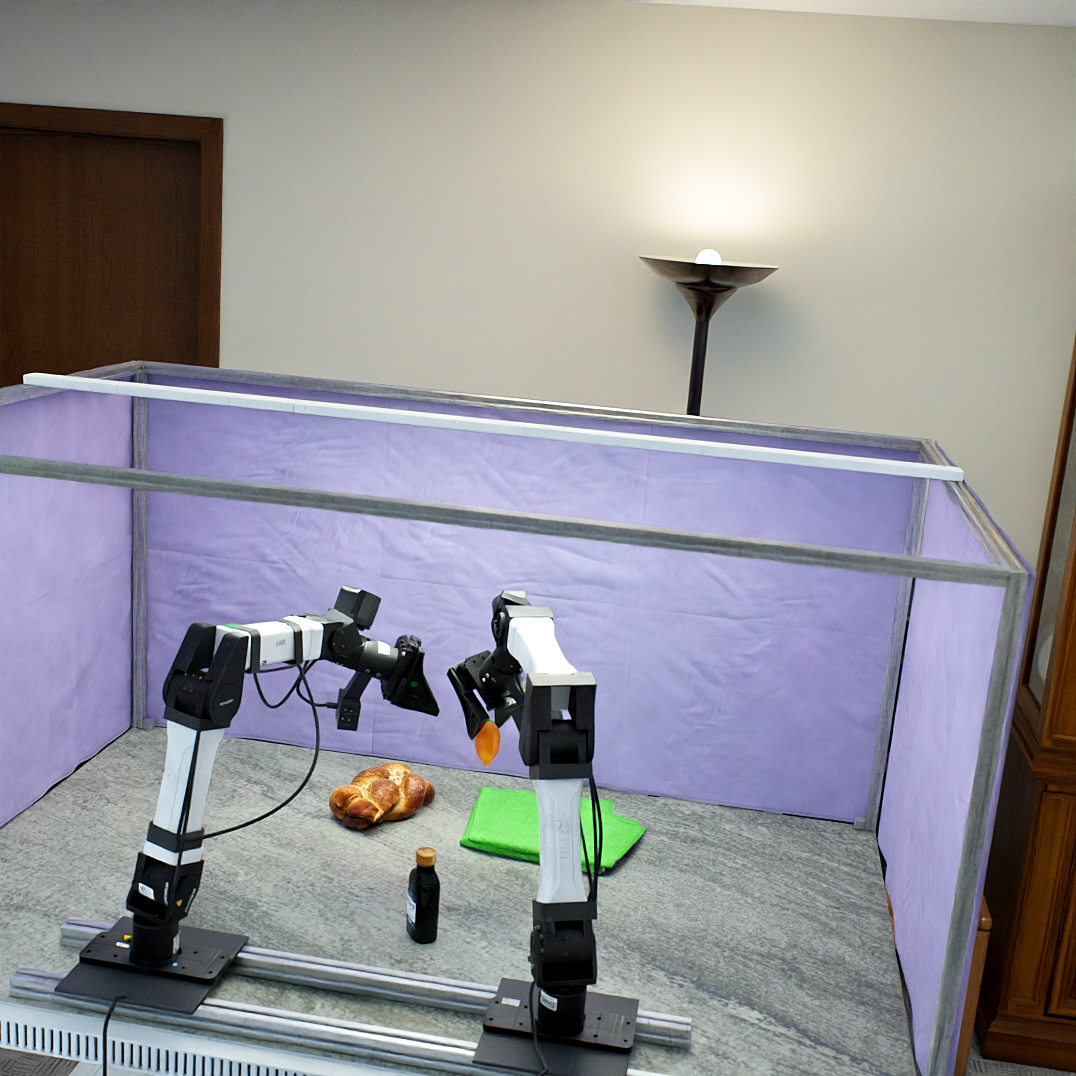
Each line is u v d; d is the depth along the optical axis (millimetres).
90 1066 2649
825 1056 1839
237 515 2636
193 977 1827
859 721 2527
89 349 3841
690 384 3262
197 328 3778
